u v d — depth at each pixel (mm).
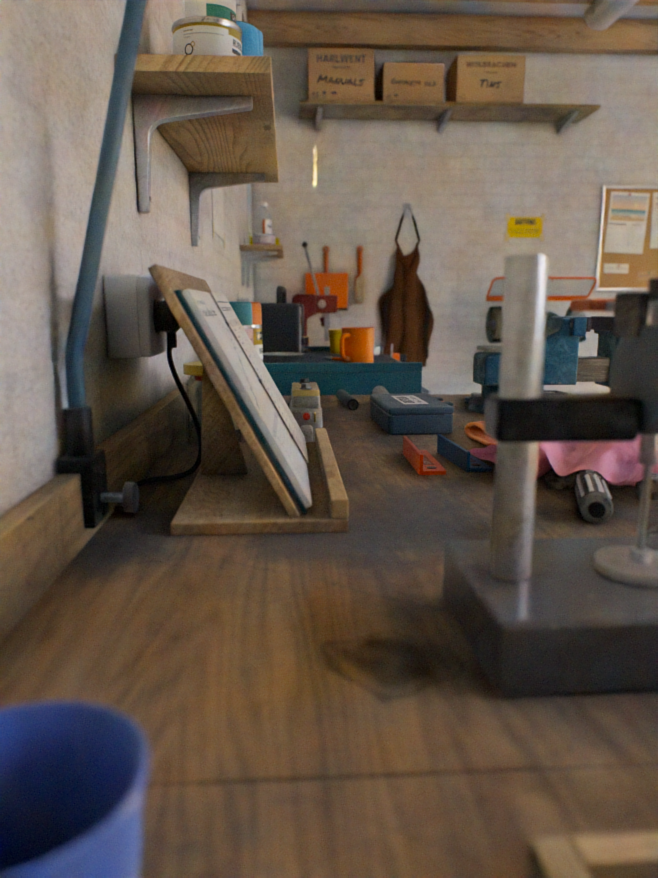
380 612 421
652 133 3630
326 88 3266
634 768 279
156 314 704
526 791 265
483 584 365
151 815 253
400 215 3636
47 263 518
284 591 453
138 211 834
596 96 3577
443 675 349
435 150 3583
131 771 198
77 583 466
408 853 235
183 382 1183
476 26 3411
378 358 1924
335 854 235
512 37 3431
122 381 748
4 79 443
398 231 3614
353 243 3650
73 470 524
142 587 460
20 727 209
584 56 3535
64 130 562
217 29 755
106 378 682
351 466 808
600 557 388
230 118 911
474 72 3281
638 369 356
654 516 613
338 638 388
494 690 331
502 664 325
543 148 3612
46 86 521
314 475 716
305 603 434
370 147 3561
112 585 463
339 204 3607
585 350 3839
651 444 365
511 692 328
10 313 448
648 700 327
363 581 469
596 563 385
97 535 565
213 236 1672
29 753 210
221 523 562
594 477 643
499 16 3409
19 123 467
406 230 3653
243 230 2890
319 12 3357
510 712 317
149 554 521
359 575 479
